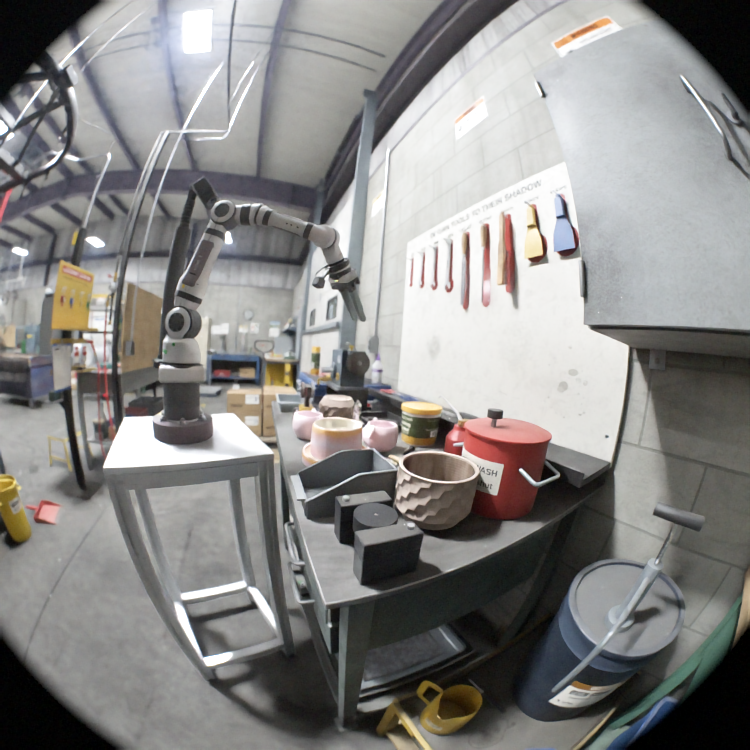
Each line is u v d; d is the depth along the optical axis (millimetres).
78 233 1059
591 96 213
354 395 1206
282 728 301
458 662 542
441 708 280
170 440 535
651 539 339
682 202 151
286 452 700
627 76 119
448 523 385
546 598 568
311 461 601
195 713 240
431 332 1306
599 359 557
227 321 7392
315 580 280
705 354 288
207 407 4364
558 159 600
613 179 248
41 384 2300
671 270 197
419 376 1392
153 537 655
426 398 1323
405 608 376
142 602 651
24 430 1460
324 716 389
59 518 810
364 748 254
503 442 417
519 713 205
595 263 314
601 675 133
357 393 1210
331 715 397
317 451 619
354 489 440
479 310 1002
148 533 639
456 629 675
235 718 289
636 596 173
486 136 886
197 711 254
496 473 425
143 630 506
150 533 645
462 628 704
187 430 556
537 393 747
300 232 621
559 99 278
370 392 1488
